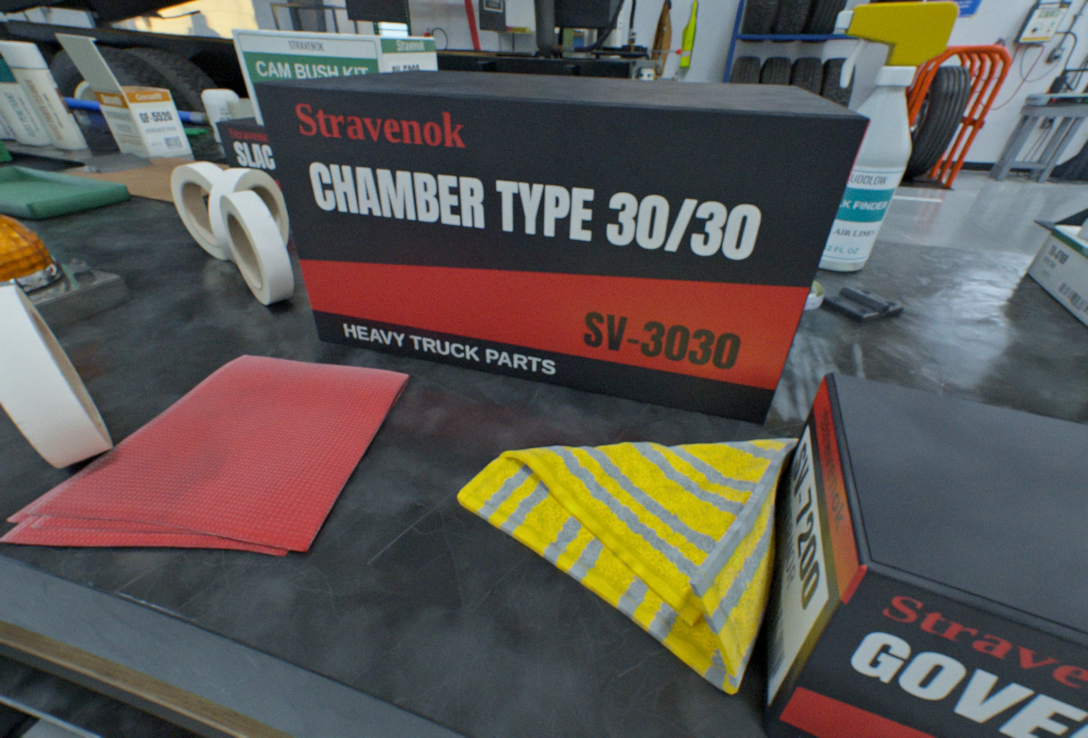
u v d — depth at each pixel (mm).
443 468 326
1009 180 5358
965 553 150
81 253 615
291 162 368
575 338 378
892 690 165
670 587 251
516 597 252
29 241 464
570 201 325
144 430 339
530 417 372
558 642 234
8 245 448
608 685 219
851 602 153
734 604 209
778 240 301
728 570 209
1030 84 5314
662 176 301
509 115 307
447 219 356
